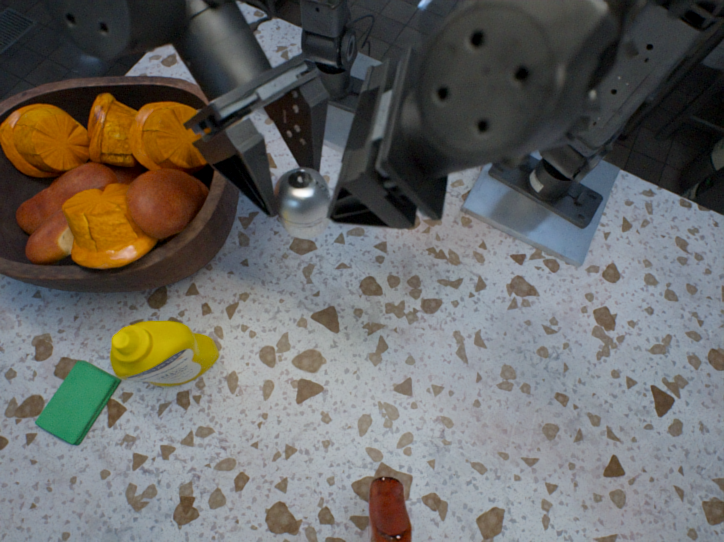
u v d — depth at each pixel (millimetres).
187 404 576
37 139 536
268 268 649
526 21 142
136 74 779
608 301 645
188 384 585
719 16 342
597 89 237
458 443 567
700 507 547
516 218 674
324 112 362
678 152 1746
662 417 586
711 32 1663
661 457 568
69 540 516
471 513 538
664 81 1586
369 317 626
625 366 610
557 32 138
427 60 167
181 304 626
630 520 540
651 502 548
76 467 545
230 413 573
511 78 150
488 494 546
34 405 570
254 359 600
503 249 672
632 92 438
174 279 537
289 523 529
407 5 2010
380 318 626
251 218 679
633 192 716
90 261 444
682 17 376
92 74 1810
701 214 705
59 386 580
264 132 740
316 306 630
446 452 563
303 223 387
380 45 1913
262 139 315
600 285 654
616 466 562
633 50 200
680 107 1832
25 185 590
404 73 264
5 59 1828
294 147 396
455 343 616
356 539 525
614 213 701
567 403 590
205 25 290
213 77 307
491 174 696
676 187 1684
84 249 449
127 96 600
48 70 1812
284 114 371
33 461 546
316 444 562
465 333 621
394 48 1909
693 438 577
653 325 633
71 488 536
